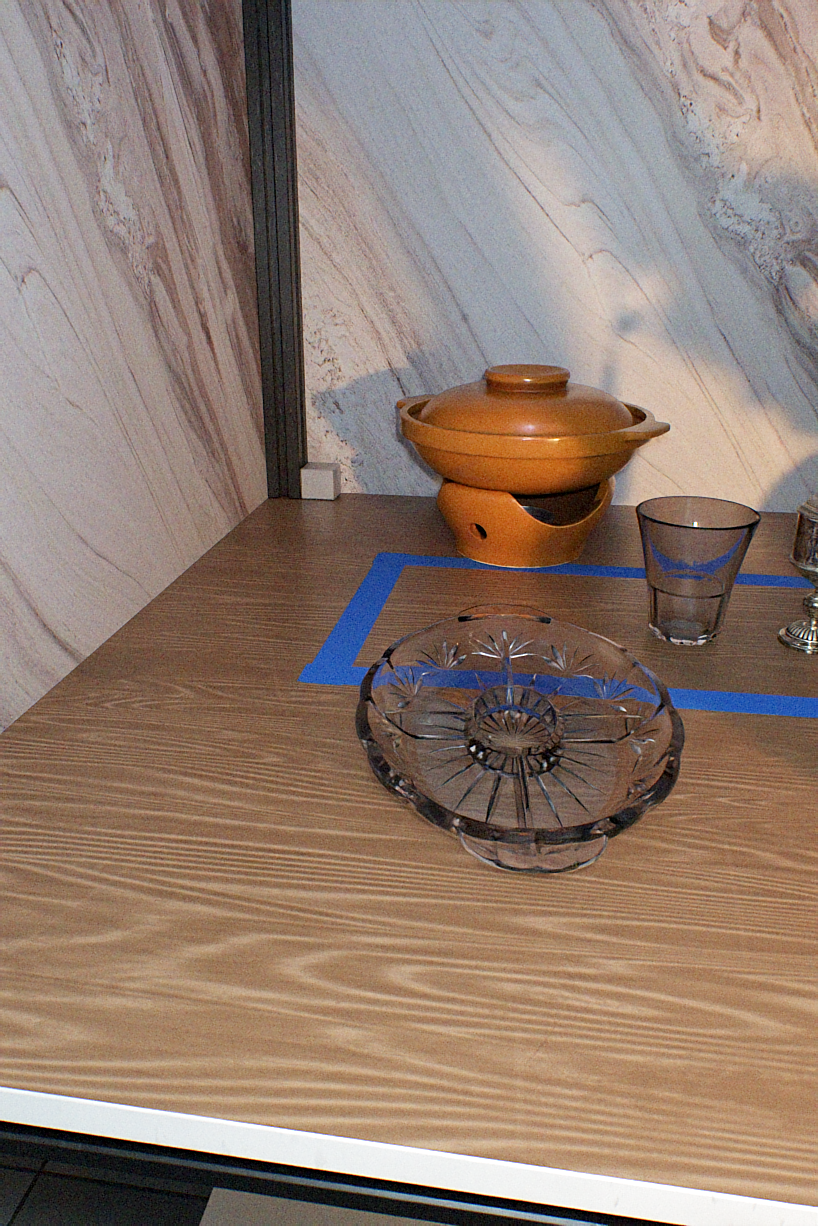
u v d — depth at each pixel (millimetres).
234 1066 377
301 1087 368
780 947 439
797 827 526
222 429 984
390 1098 363
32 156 616
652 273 1027
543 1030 394
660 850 507
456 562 933
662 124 975
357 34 990
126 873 488
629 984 418
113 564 763
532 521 877
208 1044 387
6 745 607
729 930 450
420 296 1074
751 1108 360
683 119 971
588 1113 357
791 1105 361
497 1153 342
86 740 613
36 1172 1348
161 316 822
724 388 1057
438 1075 373
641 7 942
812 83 942
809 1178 333
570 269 1039
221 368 971
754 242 1000
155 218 799
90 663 720
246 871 490
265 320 1072
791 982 419
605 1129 351
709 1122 354
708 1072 375
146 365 800
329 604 831
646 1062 379
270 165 1021
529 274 1047
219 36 910
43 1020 399
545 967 427
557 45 965
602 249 1026
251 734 621
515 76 981
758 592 859
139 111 758
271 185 1028
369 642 756
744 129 965
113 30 709
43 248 635
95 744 609
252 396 1070
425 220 1045
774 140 964
